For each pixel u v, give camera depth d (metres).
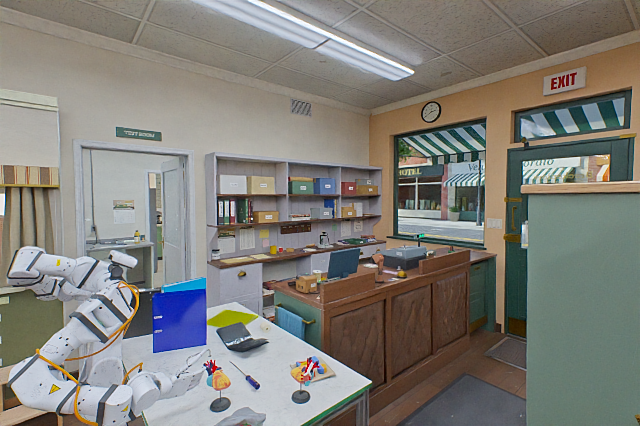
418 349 2.644
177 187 3.433
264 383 1.472
